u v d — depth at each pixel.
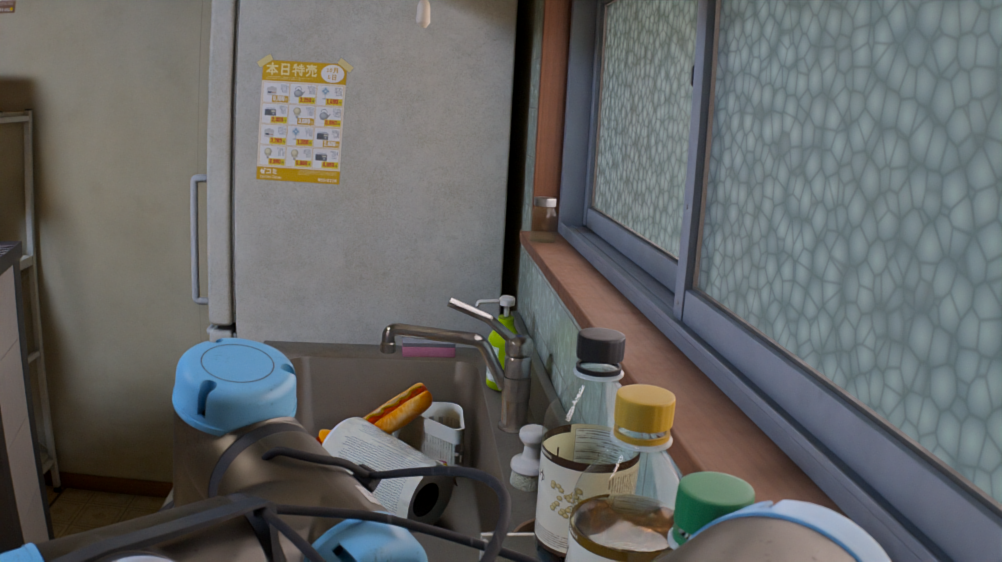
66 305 2.317
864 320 0.502
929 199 0.431
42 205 2.246
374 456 1.289
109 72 2.187
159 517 0.290
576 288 1.075
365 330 1.747
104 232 2.283
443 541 0.931
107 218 2.275
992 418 0.363
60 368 2.355
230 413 0.357
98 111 2.207
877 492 0.461
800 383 0.567
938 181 0.421
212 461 0.354
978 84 0.381
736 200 0.735
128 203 2.273
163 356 2.378
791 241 0.617
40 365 2.303
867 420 0.476
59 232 2.269
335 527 0.311
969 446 0.380
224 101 1.618
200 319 2.365
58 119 2.199
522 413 1.273
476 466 1.462
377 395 1.619
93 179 2.247
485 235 1.727
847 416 0.495
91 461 2.428
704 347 0.746
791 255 0.616
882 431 0.458
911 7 0.443
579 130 1.504
